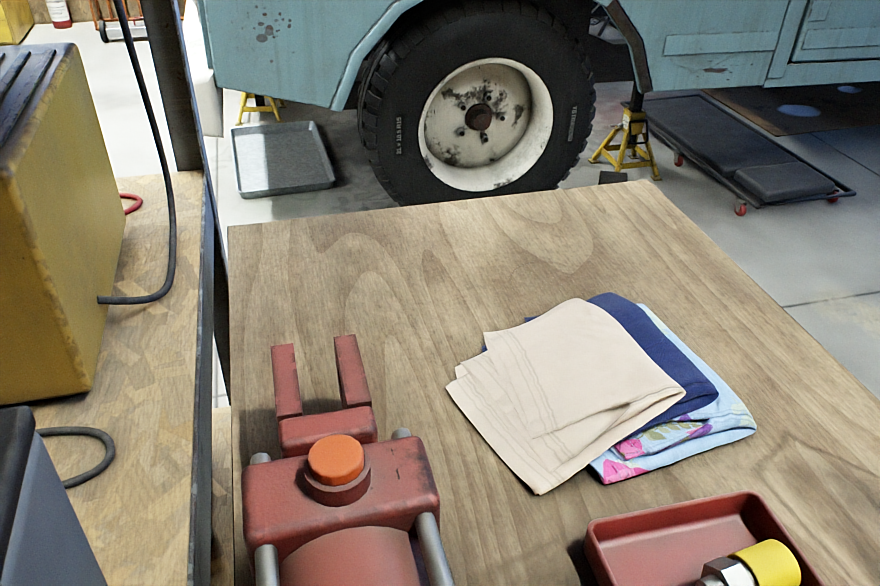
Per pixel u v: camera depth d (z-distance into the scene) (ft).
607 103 11.507
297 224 2.561
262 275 2.299
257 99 10.741
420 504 1.200
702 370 1.870
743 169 8.807
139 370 1.930
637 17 6.448
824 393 1.890
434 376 1.924
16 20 13.450
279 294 2.217
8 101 1.738
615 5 6.313
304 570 1.140
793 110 11.317
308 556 1.155
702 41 6.737
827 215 8.641
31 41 13.738
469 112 7.175
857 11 6.966
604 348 1.852
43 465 0.985
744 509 1.556
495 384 1.856
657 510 1.486
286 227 2.543
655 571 1.450
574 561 1.477
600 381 1.763
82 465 1.665
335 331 2.074
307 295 2.215
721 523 1.546
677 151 9.554
